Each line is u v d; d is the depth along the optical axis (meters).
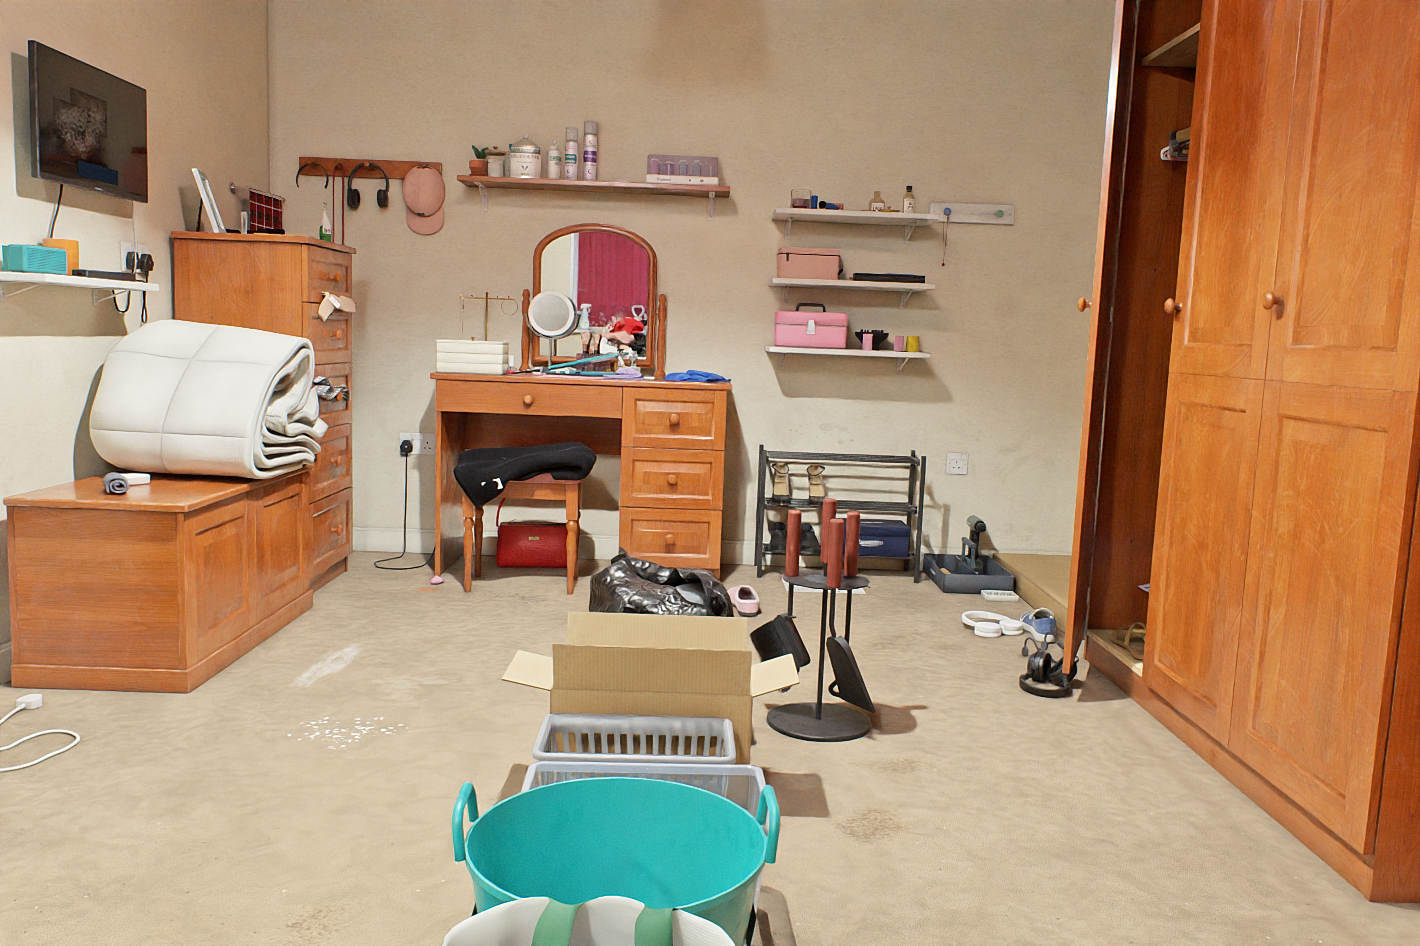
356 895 1.814
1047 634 3.437
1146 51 3.133
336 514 3.961
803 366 4.488
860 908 1.835
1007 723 2.764
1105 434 3.269
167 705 2.660
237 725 2.548
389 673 2.968
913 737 2.640
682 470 4.076
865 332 4.321
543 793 1.542
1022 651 3.370
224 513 2.931
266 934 1.689
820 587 2.573
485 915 1.148
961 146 4.386
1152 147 3.167
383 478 4.525
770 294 4.450
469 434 4.467
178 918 1.724
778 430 4.519
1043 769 2.472
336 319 3.898
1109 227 2.917
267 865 1.902
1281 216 2.269
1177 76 3.143
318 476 3.758
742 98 4.353
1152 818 2.234
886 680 3.077
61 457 3.011
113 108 3.074
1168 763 2.537
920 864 1.998
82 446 3.112
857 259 4.436
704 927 1.157
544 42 4.319
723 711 2.173
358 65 4.321
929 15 4.322
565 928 1.140
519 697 2.816
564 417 4.462
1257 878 1.995
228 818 2.074
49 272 2.748
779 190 4.399
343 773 2.301
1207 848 2.108
